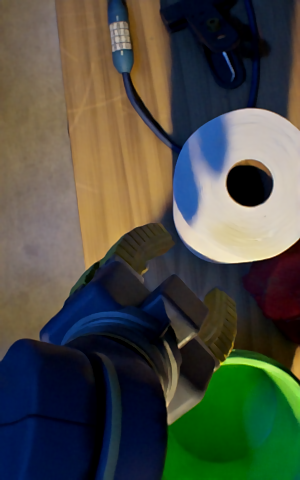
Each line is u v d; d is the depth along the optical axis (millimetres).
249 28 924
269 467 811
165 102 922
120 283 426
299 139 637
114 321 401
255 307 912
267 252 635
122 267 442
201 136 640
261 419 903
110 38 927
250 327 911
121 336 385
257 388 905
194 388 409
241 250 636
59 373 308
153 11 927
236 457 902
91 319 409
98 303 406
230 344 492
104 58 926
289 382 723
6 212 1787
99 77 925
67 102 925
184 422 905
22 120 1794
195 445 904
